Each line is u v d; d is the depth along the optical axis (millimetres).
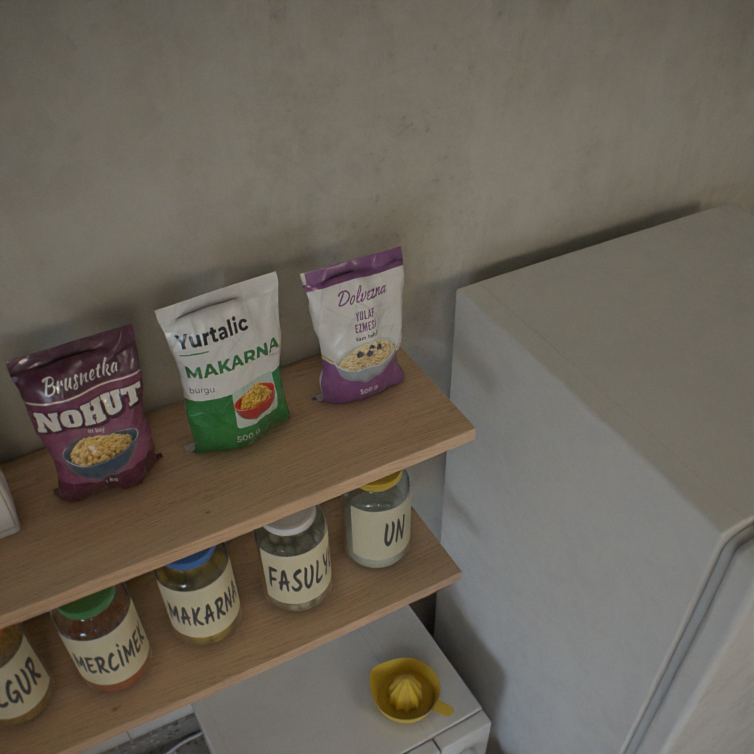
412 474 1486
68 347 868
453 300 1273
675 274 1194
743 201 1515
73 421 884
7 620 847
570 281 1178
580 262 1219
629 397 978
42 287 915
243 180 968
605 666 1118
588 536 1053
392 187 1086
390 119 1020
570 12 1056
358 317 1017
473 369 1195
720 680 943
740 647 894
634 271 1200
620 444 926
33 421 879
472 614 1513
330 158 1011
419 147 1069
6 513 901
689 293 1155
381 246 1137
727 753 1328
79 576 883
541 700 1354
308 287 985
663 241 1270
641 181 1331
